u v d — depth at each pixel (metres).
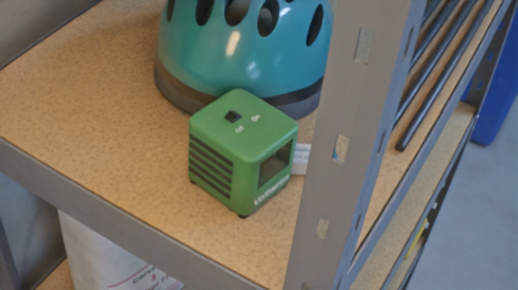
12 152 0.645
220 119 0.583
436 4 0.897
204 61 0.623
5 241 0.876
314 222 0.459
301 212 0.460
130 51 0.770
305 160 0.640
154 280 0.923
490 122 2.714
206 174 0.596
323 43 0.685
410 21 0.344
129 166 0.638
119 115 0.689
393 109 0.404
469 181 2.665
